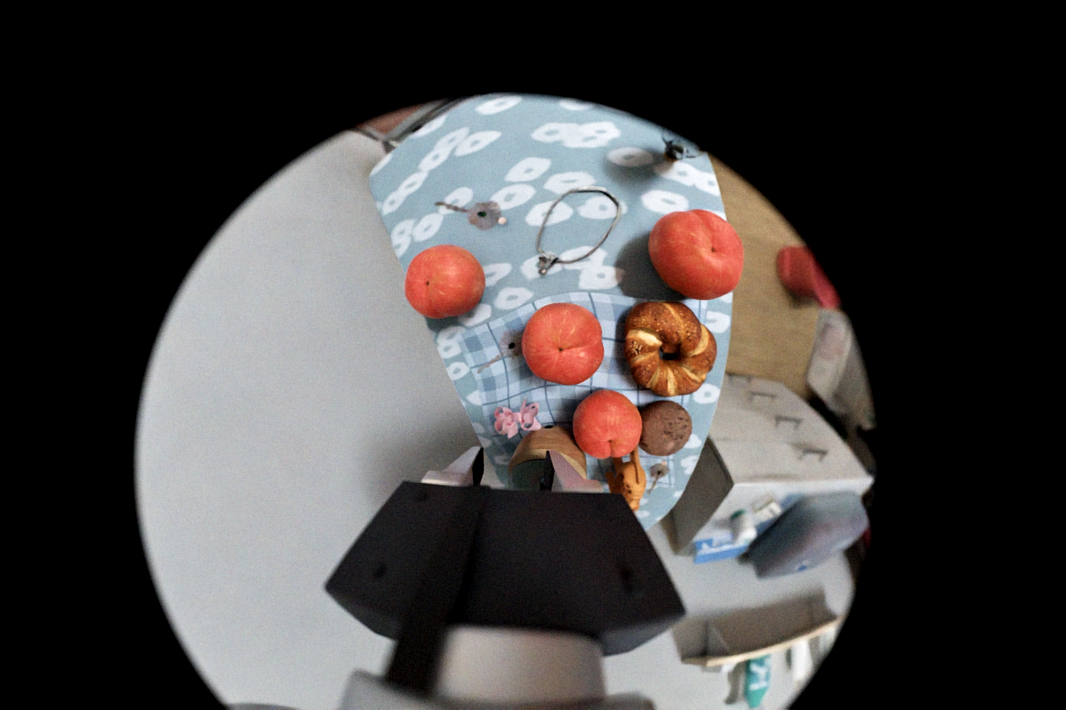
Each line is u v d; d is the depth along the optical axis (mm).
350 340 179
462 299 148
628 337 161
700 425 204
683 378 152
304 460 148
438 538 64
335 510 179
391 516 71
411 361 275
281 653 75
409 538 62
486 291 183
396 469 264
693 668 280
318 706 73
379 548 57
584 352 147
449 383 364
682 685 257
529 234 124
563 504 82
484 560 57
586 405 203
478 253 149
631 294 140
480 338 229
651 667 354
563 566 55
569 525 71
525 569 54
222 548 59
